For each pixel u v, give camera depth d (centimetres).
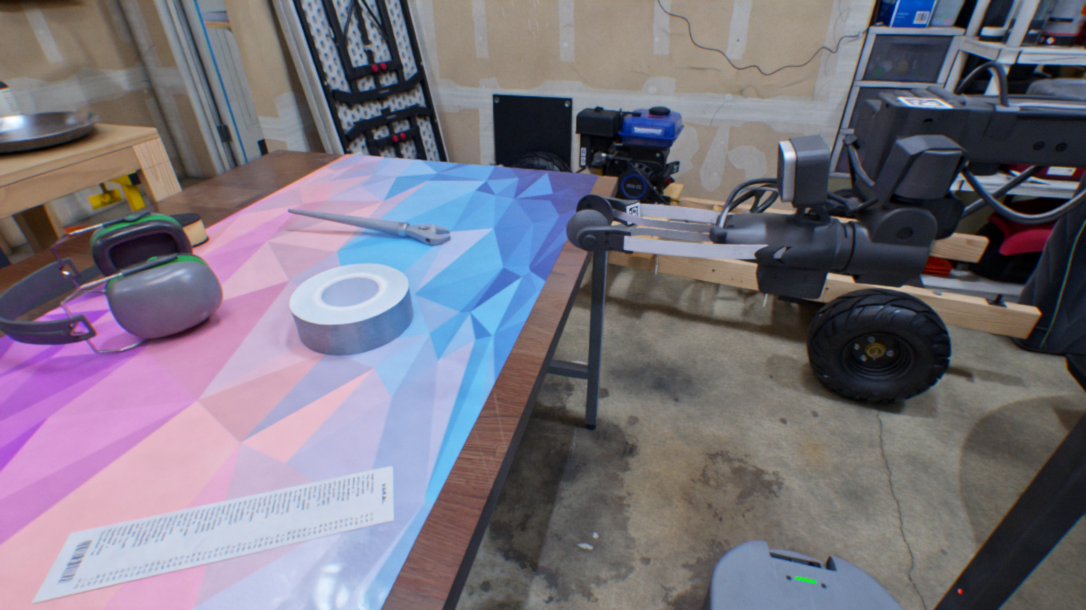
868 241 42.4
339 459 47.5
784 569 96.9
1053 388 160.8
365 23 217.7
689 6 212.7
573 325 190.1
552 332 63.9
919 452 140.0
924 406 154.5
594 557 115.6
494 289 72.3
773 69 217.0
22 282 63.5
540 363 59.0
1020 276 189.9
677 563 114.3
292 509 43.0
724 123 232.8
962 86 45.0
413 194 102.5
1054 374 166.2
